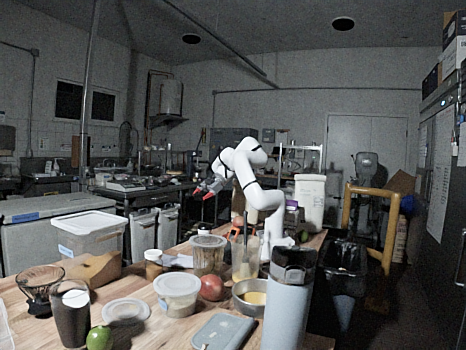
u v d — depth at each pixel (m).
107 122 4.685
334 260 1.571
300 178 1.421
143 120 5.479
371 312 1.986
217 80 5.553
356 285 1.078
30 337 0.433
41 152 3.517
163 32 4.171
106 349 0.409
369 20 3.244
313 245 1.227
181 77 5.983
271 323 0.412
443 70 1.859
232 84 5.397
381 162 4.198
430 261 1.914
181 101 6.010
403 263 3.024
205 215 5.410
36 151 3.441
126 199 2.295
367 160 3.118
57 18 3.401
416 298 2.153
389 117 4.088
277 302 0.403
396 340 1.595
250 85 5.218
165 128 6.150
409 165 3.980
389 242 1.979
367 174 3.142
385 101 4.098
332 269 1.144
